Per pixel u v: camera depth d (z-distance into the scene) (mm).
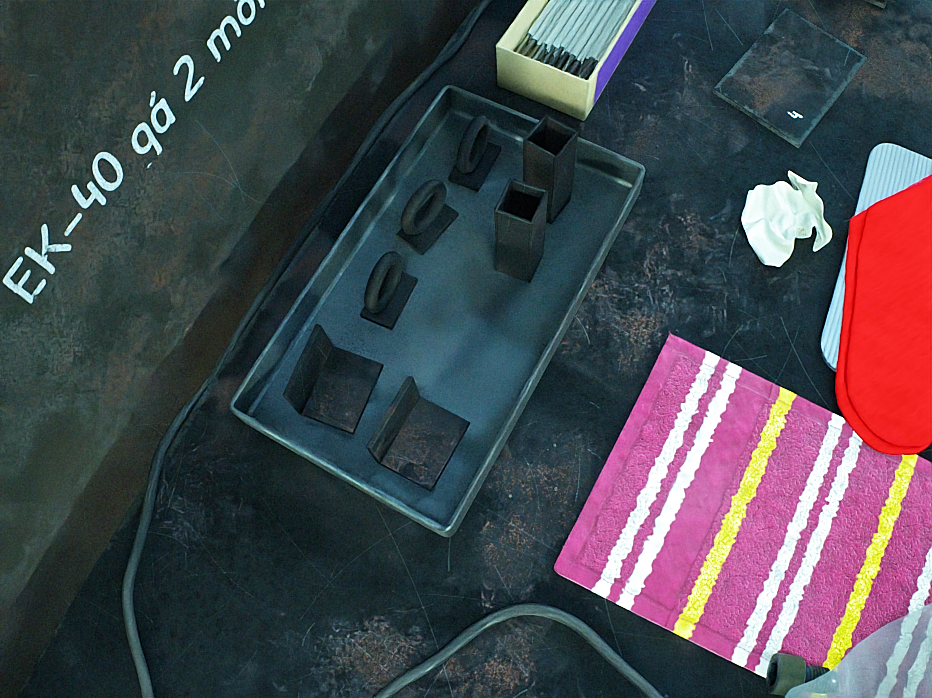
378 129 580
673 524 466
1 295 376
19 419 428
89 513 538
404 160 552
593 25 575
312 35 528
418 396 495
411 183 561
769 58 587
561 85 554
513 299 524
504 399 500
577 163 559
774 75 581
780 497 467
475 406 499
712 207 547
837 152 559
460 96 562
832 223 538
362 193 565
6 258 368
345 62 585
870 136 563
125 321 485
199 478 496
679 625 444
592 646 447
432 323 521
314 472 493
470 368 509
